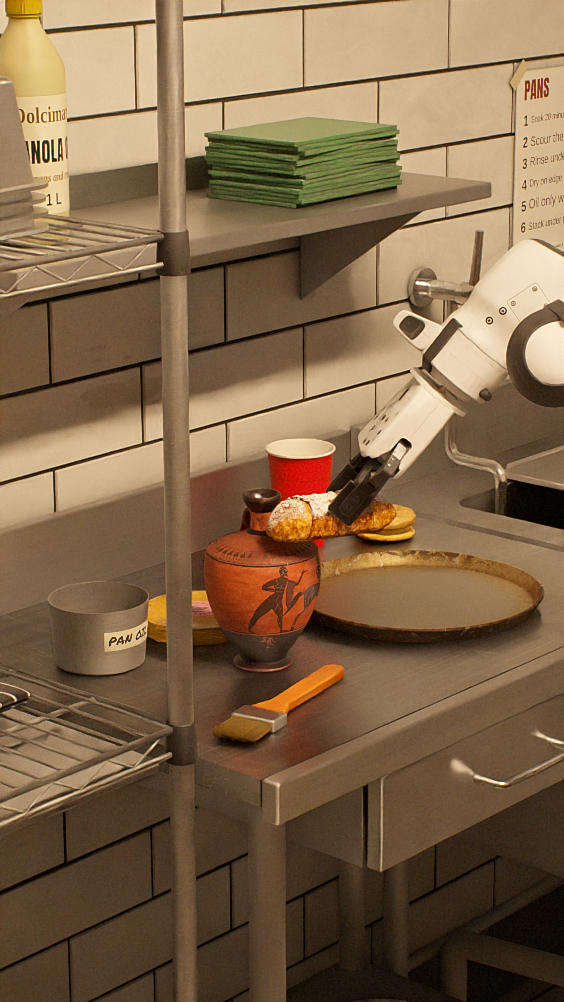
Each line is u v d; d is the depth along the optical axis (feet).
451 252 10.970
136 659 8.543
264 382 10.149
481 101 10.932
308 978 10.936
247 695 8.303
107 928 10.038
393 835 8.105
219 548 8.426
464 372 8.108
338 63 10.129
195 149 9.567
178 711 7.484
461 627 8.799
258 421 10.165
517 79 11.082
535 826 10.403
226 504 10.008
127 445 9.587
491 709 8.378
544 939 12.703
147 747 7.919
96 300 9.303
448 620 9.035
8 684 7.739
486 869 12.154
